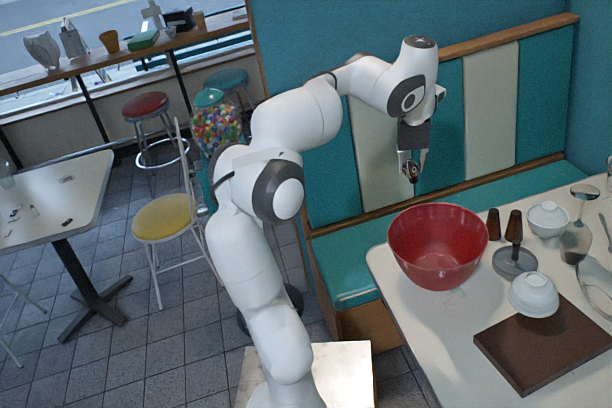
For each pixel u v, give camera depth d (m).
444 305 1.332
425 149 1.201
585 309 1.232
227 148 0.870
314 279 2.331
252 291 0.864
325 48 1.835
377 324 1.965
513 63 1.935
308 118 0.825
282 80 1.863
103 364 2.405
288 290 2.518
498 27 1.951
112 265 3.036
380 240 1.981
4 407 2.316
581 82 1.999
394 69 0.991
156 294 2.738
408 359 2.080
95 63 3.367
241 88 3.370
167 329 2.506
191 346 2.382
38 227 2.107
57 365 2.461
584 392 1.067
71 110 3.933
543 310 1.146
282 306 0.977
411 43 0.992
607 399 1.045
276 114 0.802
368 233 2.031
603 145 1.970
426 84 1.030
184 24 3.521
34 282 3.060
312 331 2.305
